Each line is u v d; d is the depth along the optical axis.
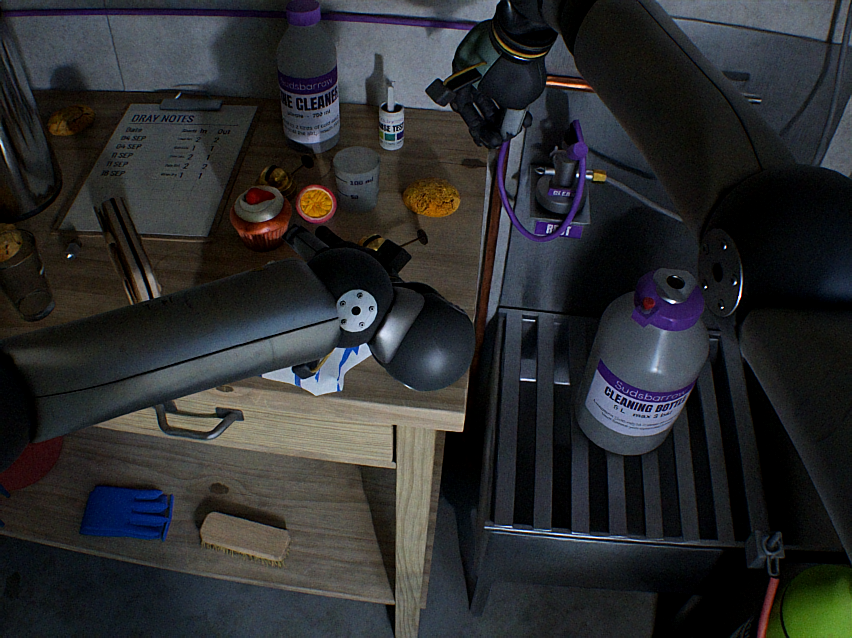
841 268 0.300
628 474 1.430
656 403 1.102
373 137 1.091
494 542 1.175
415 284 0.620
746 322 0.325
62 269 0.901
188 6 1.054
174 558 1.327
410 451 0.890
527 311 1.437
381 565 1.336
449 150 1.074
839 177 0.320
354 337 0.544
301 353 0.529
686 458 1.223
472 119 0.761
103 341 0.471
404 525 1.042
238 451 1.487
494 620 1.486
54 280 0.888
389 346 0.559
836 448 0.268
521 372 1.564
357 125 1.111
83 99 1.161
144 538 1.335
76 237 0.940
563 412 1.526
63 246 0.929
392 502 1.422
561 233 1.100
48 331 0.472
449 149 1.076
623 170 1.173
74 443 1.482
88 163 1.045
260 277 0.521
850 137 1.070
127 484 1.425
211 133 1.086
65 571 1.516
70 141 1.083
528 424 1.506
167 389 0.492
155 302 0.501
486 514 1.169
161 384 0.487
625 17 0.481
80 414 0.472
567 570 1.230
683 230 1.247
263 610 1.487
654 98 0.426
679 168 0.394
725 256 0.336
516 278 1.383
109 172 1.023
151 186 1.003
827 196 0.309
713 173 0.372
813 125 1.056
